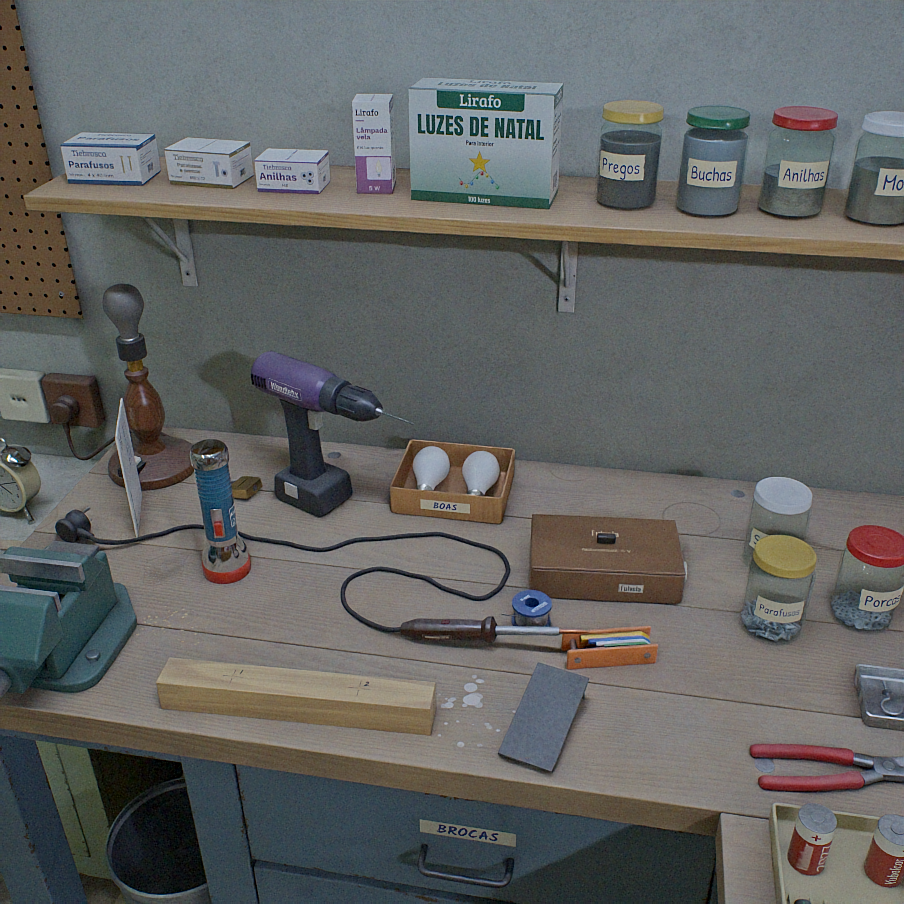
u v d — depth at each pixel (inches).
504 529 54.20
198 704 42.61
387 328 57.64
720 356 54.67
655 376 56.03
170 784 61.23
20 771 49.44
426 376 58.81
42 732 43.82
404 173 51.52
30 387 63.24
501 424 59.54
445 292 55.78
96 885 74.74
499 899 46.13
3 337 63.12
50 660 43.27
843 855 36.51
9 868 52.62
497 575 50.80
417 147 46.22
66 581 44.60
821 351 53.44
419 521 54.90
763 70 46.83
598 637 45.30
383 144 47.27
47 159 55.24
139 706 43.23
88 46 52.33
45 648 41.61
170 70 52.17
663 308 53.86
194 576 50.90
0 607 41.67
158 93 52.94
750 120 48.09
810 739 41.39
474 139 45.39
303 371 51.98
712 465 58.29
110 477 58.56
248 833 47.14
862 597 45.83
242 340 59.90
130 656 45.91
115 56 52.33
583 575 48.20
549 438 59.42
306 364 52.51
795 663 45.22
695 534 53.71
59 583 44.75
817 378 54.28
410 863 45.99
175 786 61.35
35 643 41.17
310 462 54.91
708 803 38.67
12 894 53.92
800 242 42.88
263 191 48.88
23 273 59.34
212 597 49.47
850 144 47.80
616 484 57.92
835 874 35.84
